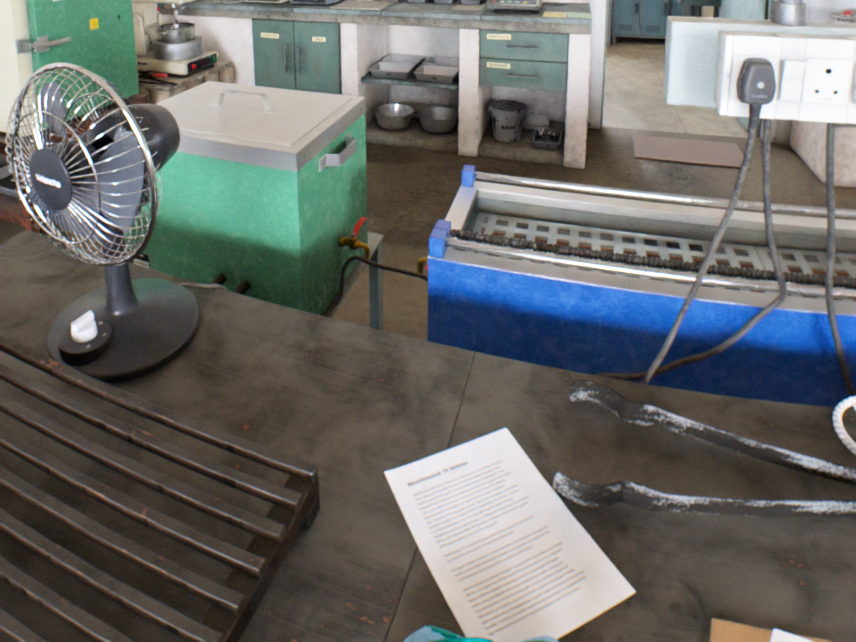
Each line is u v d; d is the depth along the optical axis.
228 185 1.108
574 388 0.612
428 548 0.453
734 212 0.991
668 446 0.540
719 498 0.448
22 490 0.443
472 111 3.230
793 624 0.331
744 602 0.363
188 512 0.489
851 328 0.685
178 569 0.384
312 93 1.394
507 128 3.298
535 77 3.033
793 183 2.711
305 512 0.465
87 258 0.697
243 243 1.115
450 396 0.636
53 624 0.368
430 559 0.442
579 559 0.430
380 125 3.583
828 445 0.503
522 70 3.097
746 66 0.553
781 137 3.220
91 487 0.454
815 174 2.778
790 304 0.723
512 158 3.199
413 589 0.416
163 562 0.389
